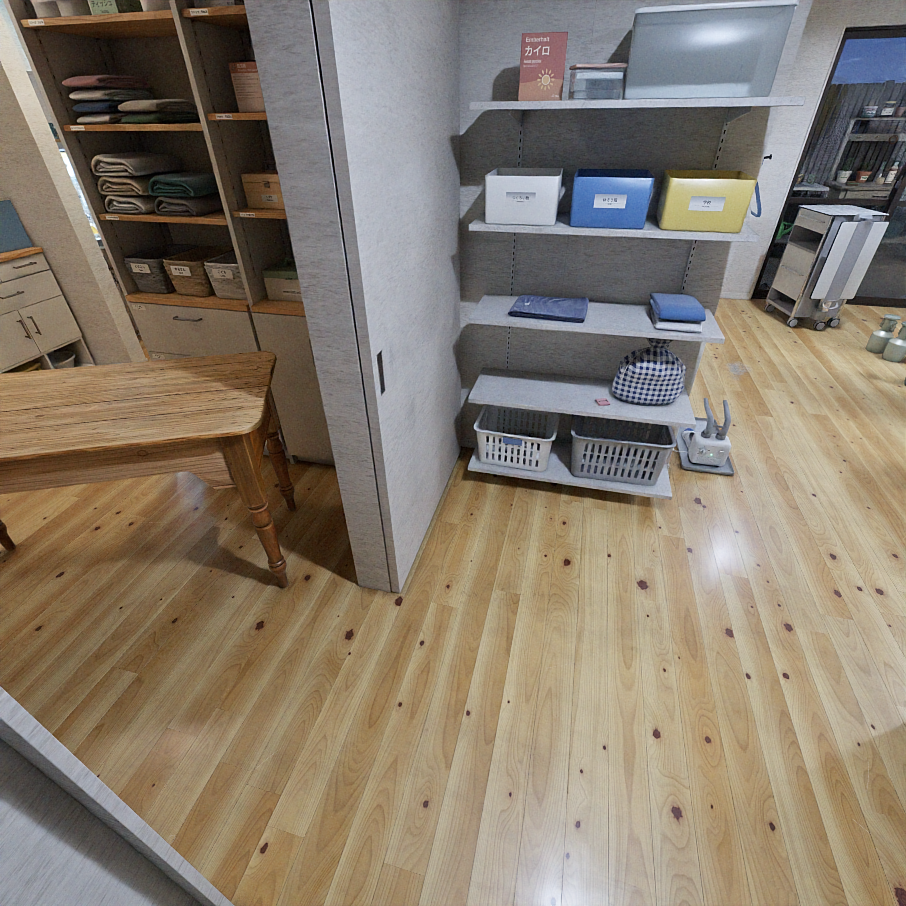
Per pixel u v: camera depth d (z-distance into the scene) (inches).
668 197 60.07
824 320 166.24
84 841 26.18
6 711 19.28
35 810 23.22
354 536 67.90
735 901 44.42
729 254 72.53
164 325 87.31
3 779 21.55
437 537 82.94
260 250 80.91
